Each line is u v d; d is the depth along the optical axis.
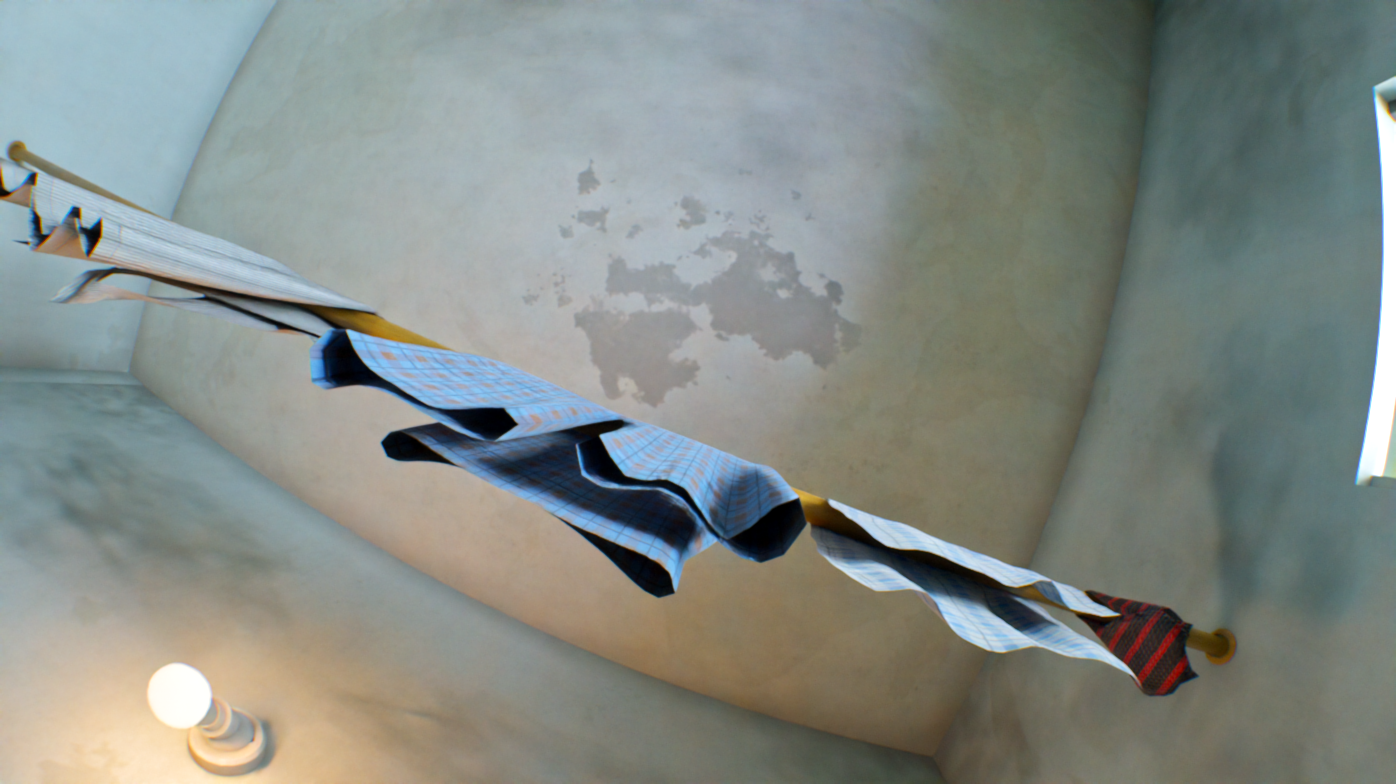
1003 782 0.715
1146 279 0.857
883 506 0.949
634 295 0.949
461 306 0.949
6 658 0.222
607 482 0.255
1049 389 0.949
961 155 0.949
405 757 0.497
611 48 0.949
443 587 0.931
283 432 0.949
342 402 0.949
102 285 0.194
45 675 0.250
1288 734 0.317
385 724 0.531
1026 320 0.949
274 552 0.730
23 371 0.608
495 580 0.949
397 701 0.582
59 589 0.345
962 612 0.324
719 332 0.949
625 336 0.949
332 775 0.412
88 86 0.569
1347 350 0.394
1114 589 0.693
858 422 0.949
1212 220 0.692
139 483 0.635
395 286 0.949
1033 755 0.686
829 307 0.949
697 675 0.949
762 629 0.949
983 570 0.337
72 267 0.698
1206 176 0.721
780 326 0.949
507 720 0.656
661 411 0.949
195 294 0.949
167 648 0.411
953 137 0.949
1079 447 0.930
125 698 0.311
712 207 0.949
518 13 0.949
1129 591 0.659
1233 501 0.525
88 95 0.579
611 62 0.949
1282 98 0.531
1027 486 0.949
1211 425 0.607
